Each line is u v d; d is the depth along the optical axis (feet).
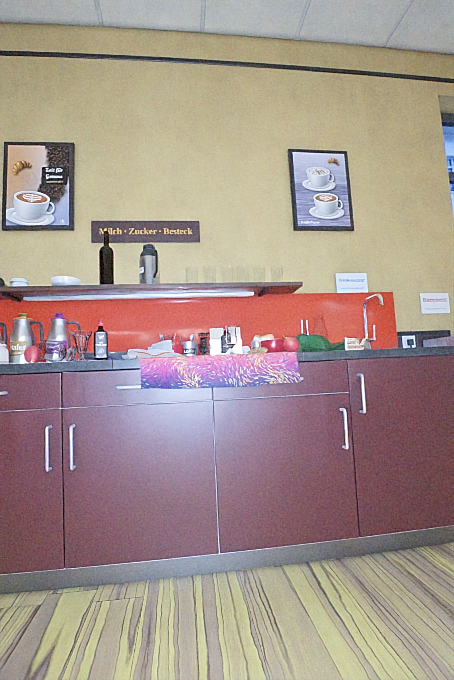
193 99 7.114
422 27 7.322
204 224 6.888
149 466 4.624
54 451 4.501
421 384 5.193
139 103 6.968
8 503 4.375
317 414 4.961
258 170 7.133
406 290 7.275
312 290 7.026
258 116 7.250
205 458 4.720
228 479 4.729
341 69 7.576
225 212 6.963
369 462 4.985
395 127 7.622
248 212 7.021
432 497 5.049
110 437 4.600
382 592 4.232
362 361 5.116
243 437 4.807
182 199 6.883
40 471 4.457
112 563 4.455
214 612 4.037
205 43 7.270
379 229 7.334
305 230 7.104
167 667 3.268
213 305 6.720
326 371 5.036
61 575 4.629
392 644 3.403
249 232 6.983
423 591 4.197
